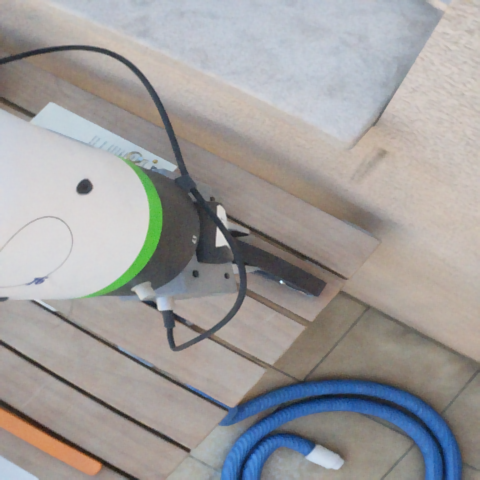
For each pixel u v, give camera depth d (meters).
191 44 0.443
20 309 0.654
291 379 1.464
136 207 0.302
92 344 0.647
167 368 0.642
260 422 1.414
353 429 1.440
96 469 0.613
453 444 1.392
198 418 0.632
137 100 0.754
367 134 0.483
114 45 0.585
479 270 0.683
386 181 0.568
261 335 0.649
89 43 0.618
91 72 0.732
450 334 1.259
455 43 0.296
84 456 0.616
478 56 0.296
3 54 0.713
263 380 1.464
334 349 1.478
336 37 0.444
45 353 0.645
